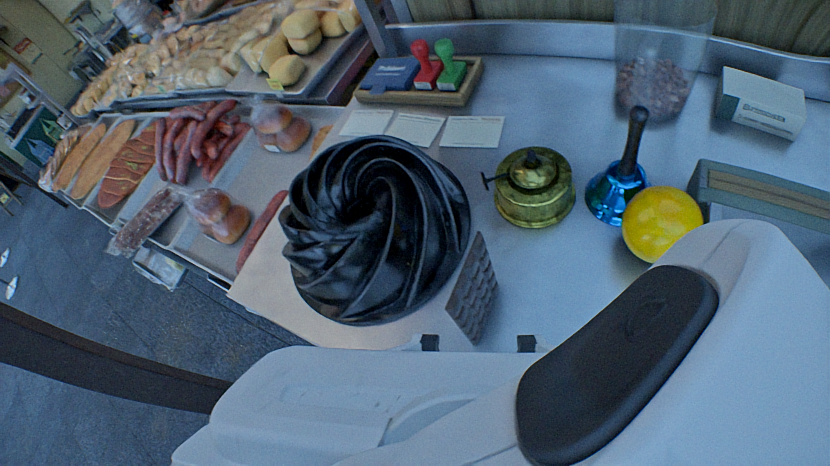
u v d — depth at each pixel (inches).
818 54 13.64
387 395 5.07
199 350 62.11
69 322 83.44
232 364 58.21
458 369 5.57
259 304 18.99
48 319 89.58
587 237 14.88
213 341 62.02
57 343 12.51
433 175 15.98
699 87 16.47
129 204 43.80
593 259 14.34
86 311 82.21
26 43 154.41
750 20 14.58
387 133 22.13
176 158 42.13
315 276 16.10
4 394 82.79
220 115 41.10
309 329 17.20
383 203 15.00
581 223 15.27
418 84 22.24
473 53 23.60
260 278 19.88
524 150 16.22
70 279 94.07
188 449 4.31
